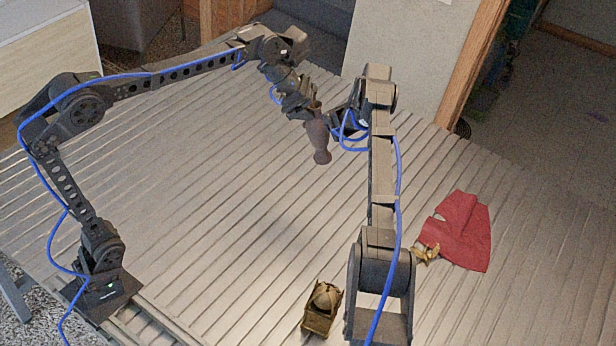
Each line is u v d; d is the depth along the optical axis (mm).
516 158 2980
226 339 1167
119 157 1538
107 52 3243
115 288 1141
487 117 3240
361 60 2170
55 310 1967
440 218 1520
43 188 1417
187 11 3737
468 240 1468
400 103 2177
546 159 3007
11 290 1753
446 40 1893
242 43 990
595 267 1457
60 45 1960
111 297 1155
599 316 1338
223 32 3579
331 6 2851
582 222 1581
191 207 1433
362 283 638
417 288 1331
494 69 3515
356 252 644
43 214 1354
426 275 1364
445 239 1447
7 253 1262
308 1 2926
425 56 1982
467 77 1913
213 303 1241
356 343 610
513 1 3775
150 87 890
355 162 1651
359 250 647
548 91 3555
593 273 1440
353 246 666
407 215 1512
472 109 3172
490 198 1609
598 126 3321
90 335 1914
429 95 2070
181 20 3333
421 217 1513
